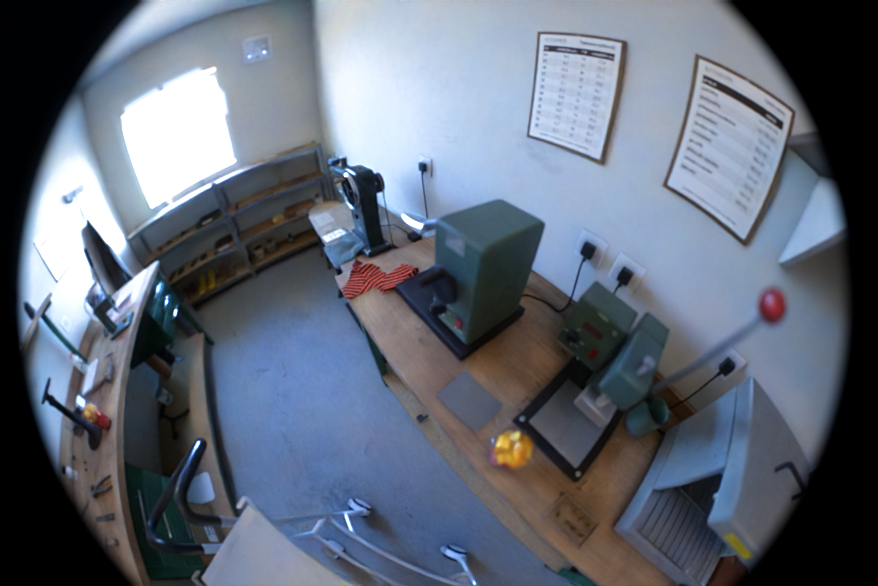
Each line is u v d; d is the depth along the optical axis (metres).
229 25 0.660
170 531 0.238
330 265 2.276
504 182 0.716
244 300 1.940
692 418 0.331
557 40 0.318
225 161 1.609
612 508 0.323
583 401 0.394
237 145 1.507
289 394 1.370
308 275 2.177
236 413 1.212
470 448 0.466
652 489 0.284
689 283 0.365
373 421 1.300
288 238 2.442
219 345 1.572
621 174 0.413
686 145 0.248
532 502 0.371
